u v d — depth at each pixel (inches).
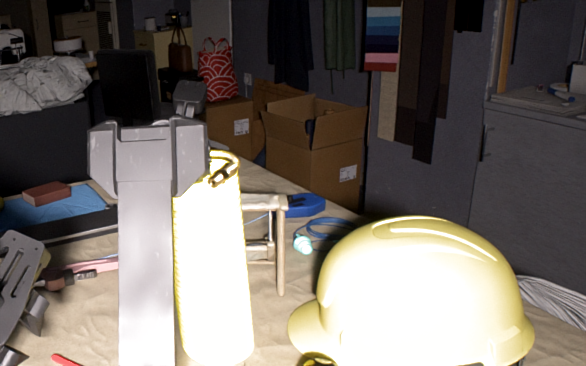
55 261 42.09
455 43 76.80
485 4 71.04
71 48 157.38
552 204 66.16
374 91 94.12
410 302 24.17
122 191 16.56
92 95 251.47
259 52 152.17
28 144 133.98
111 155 17.68
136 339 15.61
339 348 27.06
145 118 127.75
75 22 272.92
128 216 16.36
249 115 140.59
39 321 21.22
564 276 66.07
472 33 73.84
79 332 33.23
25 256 19.47
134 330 15.68
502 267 23.97
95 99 242.79
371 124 96.36
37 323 21.07
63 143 135.82
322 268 28.66
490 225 75.53
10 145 133.08
